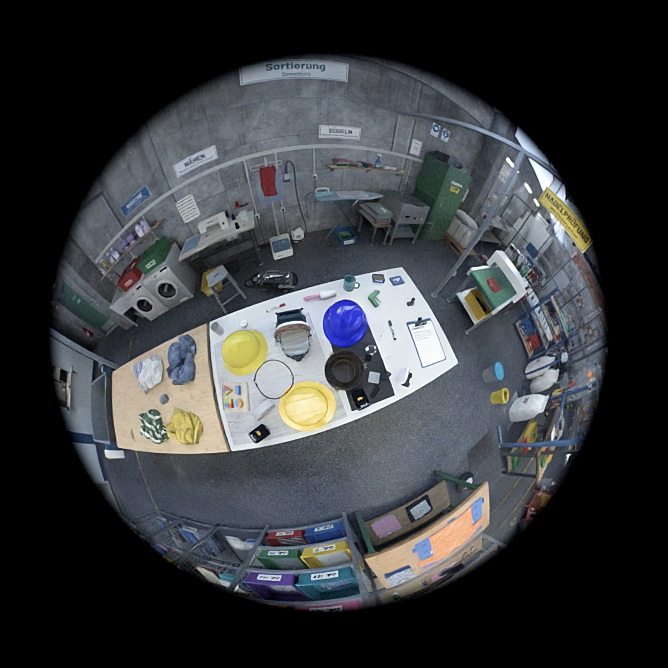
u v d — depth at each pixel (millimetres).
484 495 496
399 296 1188
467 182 1522
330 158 1582
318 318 1095
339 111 833
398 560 325
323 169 1743
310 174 1776
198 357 958
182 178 967
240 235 2323
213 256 2408
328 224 2788
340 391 917
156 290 1619
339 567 336
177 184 993
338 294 1174
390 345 1032
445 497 984
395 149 1478
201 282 2182
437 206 2114
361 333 1044
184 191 1154
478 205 2230
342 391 917
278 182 1523
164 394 778
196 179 1113
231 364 864
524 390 1575
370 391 915
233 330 1048
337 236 2622
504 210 2662
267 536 818
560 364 1188
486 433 1420
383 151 1501
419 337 1054
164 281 1607
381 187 2228
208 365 942
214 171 1160
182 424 712
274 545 707
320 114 857
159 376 814
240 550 595
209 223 1574
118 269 1211
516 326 2084
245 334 893
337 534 881
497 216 2854
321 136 1202
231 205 1772
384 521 918
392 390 917
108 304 1193
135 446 551
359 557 536
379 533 837
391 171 1724
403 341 1044
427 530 463
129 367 850
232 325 1062
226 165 1152
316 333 1052
